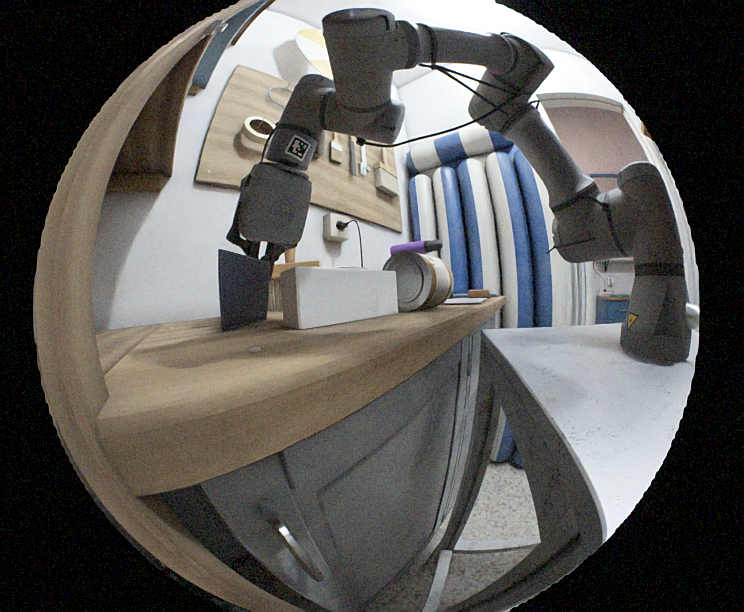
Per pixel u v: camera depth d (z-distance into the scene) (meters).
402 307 0.299
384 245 0.895
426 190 0.955
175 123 0.161
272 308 0.423
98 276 0.194
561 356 0.147
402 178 1.031
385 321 0.202
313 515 0.121
